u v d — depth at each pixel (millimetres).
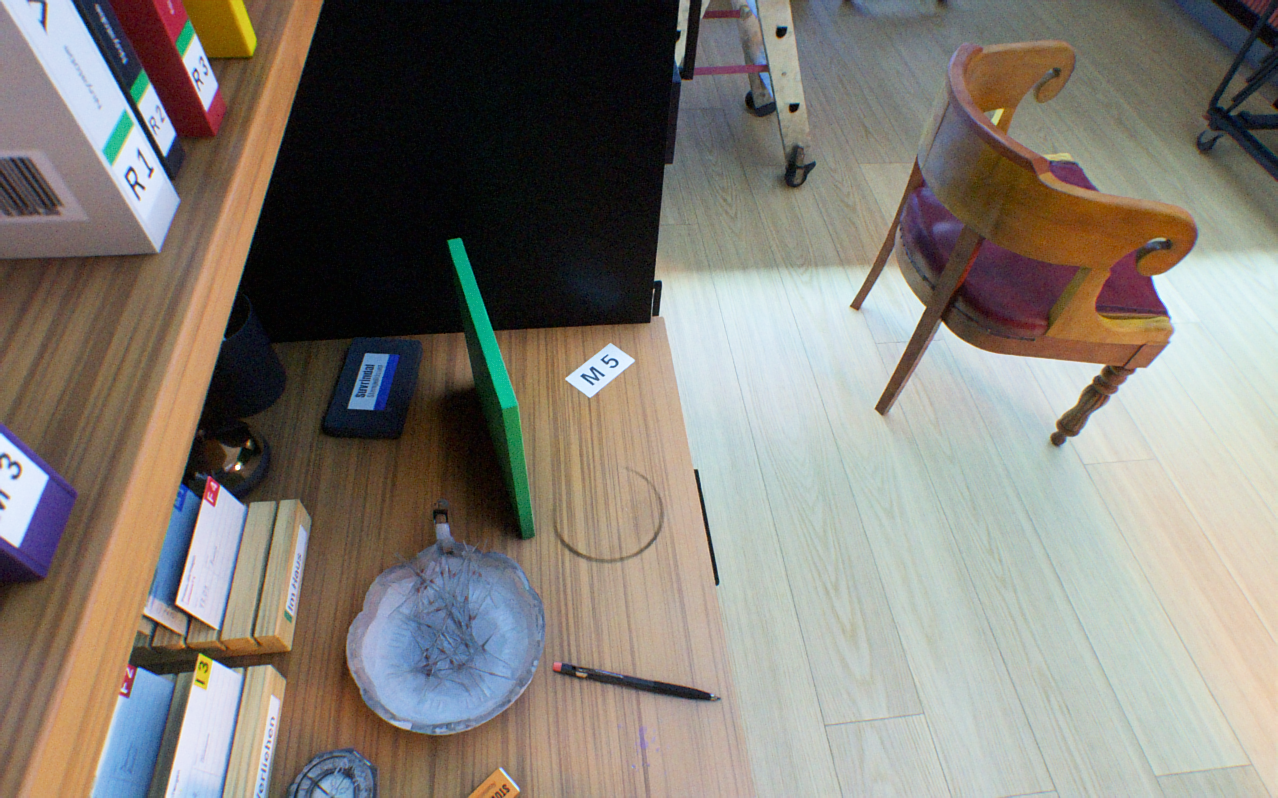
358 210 649
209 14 298
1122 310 1543
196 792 465
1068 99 2956
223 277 250
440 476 681
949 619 1604
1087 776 1425
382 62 547
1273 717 1512
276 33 328
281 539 597
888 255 1968
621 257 729
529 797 526
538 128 606
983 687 1519
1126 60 3179
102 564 176
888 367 2035
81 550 178
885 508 1765
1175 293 2283
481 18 530
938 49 3149
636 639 599
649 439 717
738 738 557
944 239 1642
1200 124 2892
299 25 348
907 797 1387
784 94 2257
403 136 597
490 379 515
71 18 202
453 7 522
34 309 223
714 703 572
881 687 1509
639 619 609
